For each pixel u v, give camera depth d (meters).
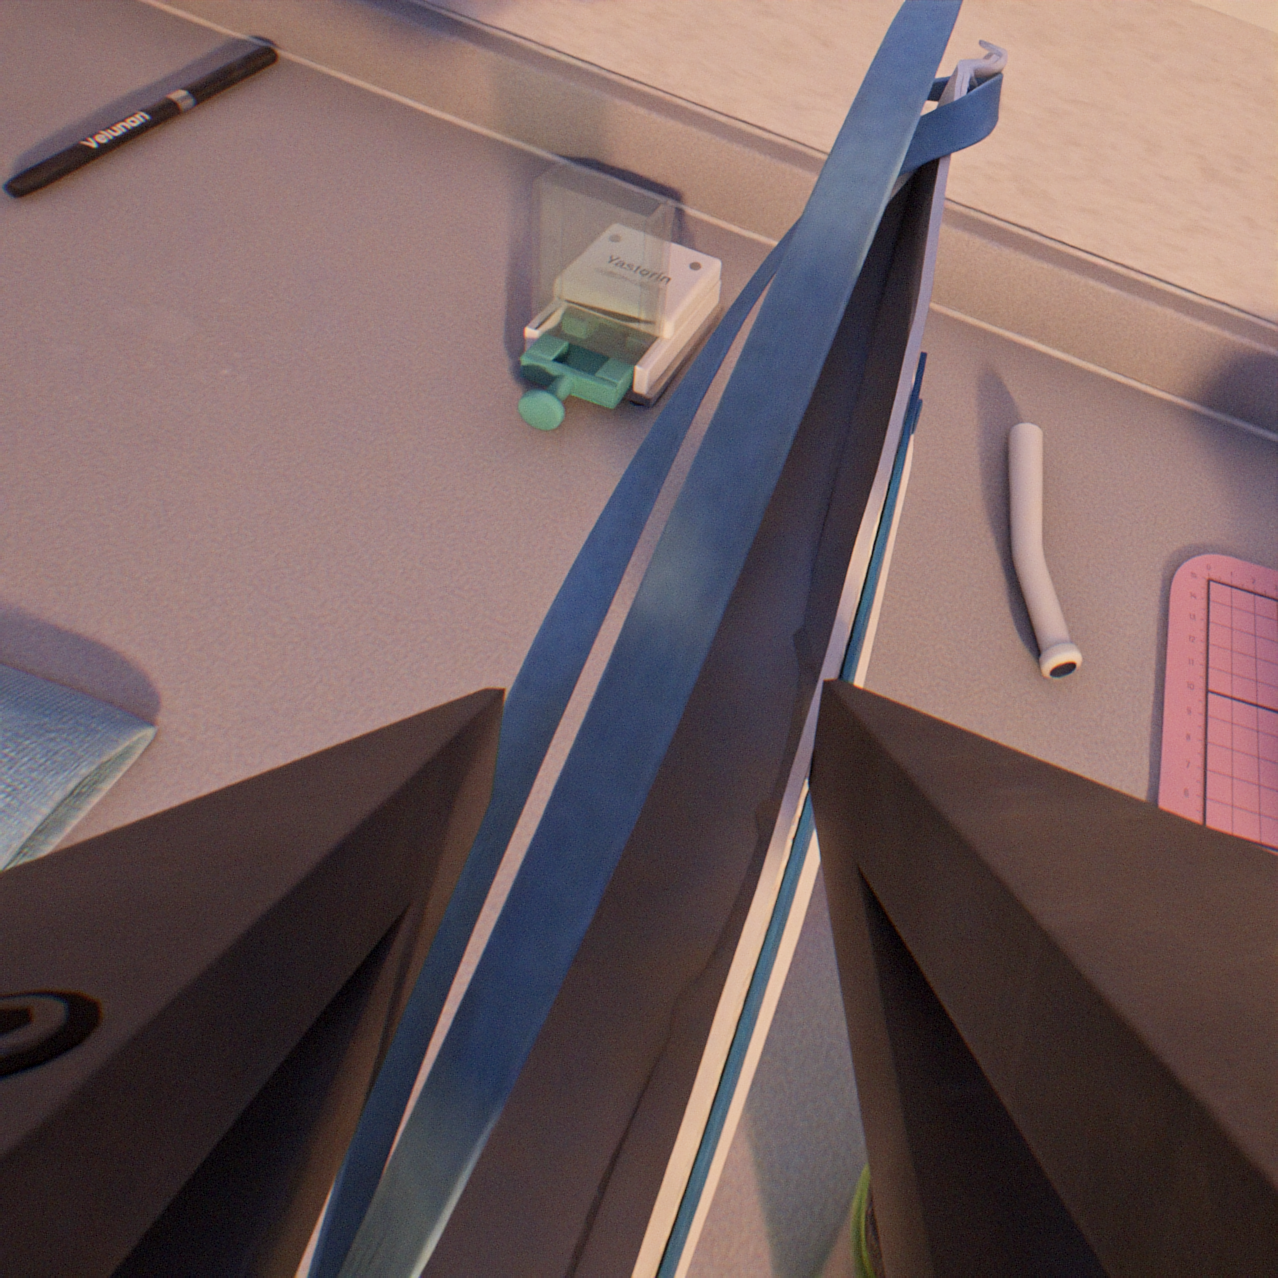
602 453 0.419
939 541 0.427
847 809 0.084
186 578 0.340
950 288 0.536
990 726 0.370
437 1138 0.062
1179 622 0.422
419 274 0.470
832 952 0.303
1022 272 0.520
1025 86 0.494
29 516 0.343
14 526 0.339
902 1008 0.071
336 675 0.328
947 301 0.540
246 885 0.051
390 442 0.399
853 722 0.086
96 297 0.417
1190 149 0.488
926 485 0.448
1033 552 0.417
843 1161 0.267
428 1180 0.062
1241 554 0.462
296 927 0.053
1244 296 0.518
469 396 0.425
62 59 0.523
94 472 0.360
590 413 0.433
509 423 0.419
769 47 0.519
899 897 0.071
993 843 0.061
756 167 0.530
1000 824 0.064
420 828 0.071
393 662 0.336
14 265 0.419
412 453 0.397
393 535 0.370
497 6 0.548
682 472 0.422
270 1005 0.051
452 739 0.075
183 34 0.564
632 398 0.439
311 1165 0.060
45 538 0.339
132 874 0.051
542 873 0.064
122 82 0.521
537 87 0.541
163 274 0.434
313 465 0.383
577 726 0.335
